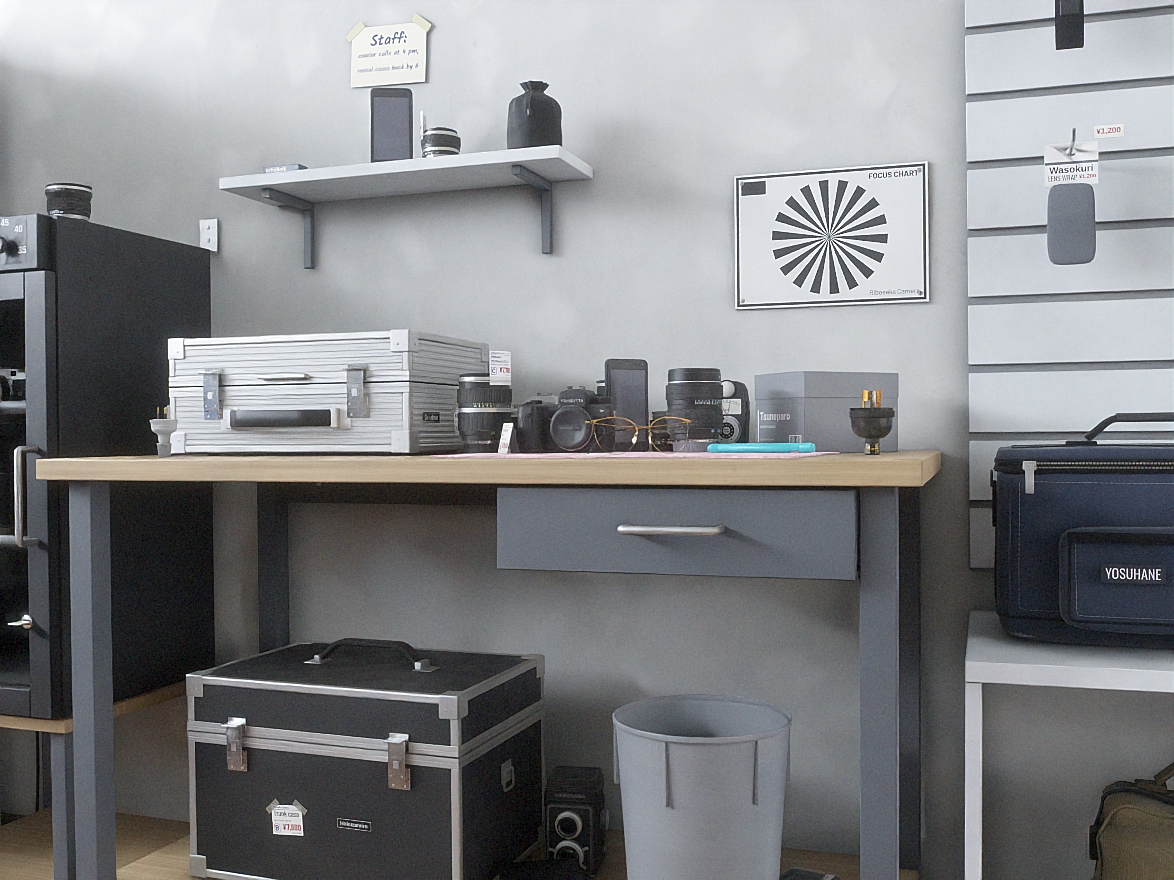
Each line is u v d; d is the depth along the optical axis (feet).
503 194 6.445
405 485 6.484
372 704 5.168
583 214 6.293
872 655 4.170
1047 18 5.442
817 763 5.914
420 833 5.093
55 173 7.473
